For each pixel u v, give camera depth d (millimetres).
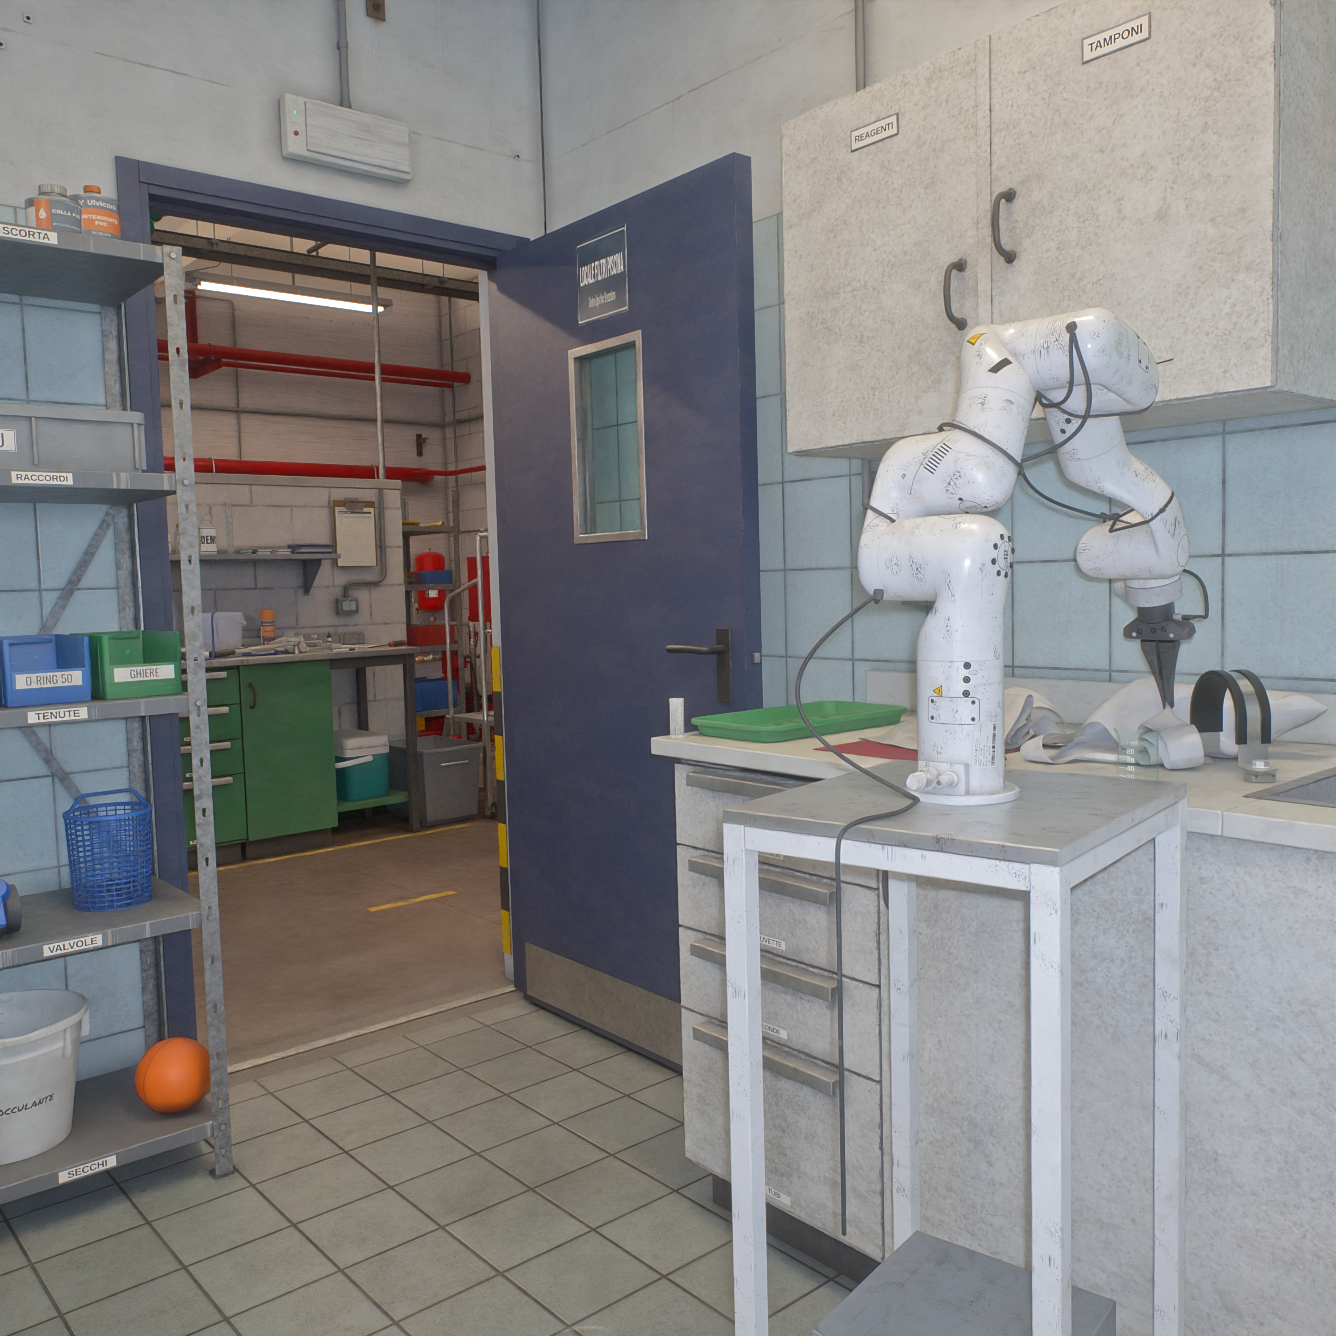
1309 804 1386
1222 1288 1440
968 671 1275
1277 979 1365
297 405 8964
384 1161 2447
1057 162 1809
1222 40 1613
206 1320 1928
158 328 8289
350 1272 2053
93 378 2578
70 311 2543
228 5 2739
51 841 2558
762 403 2734
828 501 2602
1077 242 1794
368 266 6964
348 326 9207
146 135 2633
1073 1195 1587
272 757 5243
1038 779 1419
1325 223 1689
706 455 2603
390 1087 2809
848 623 2582
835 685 2623
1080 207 1786
